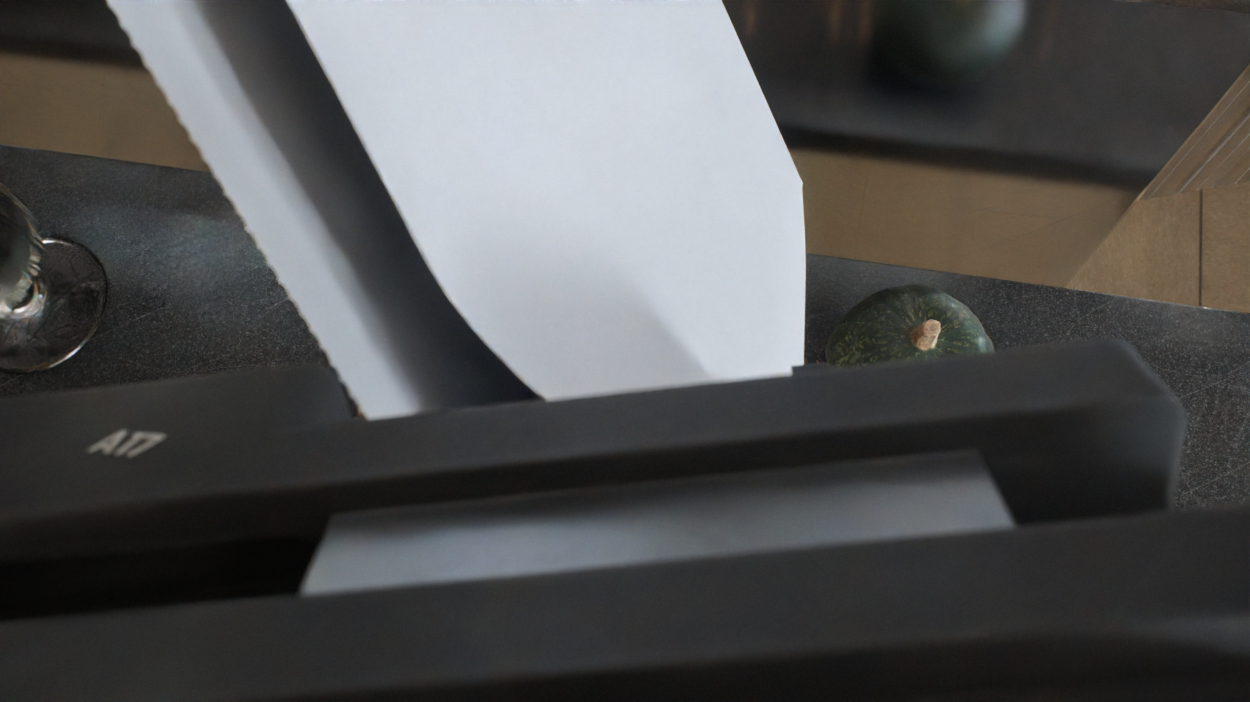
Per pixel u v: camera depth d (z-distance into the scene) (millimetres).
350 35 93
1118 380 60
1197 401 457
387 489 61
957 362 64
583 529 58
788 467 60
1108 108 401
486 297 99
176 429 70
